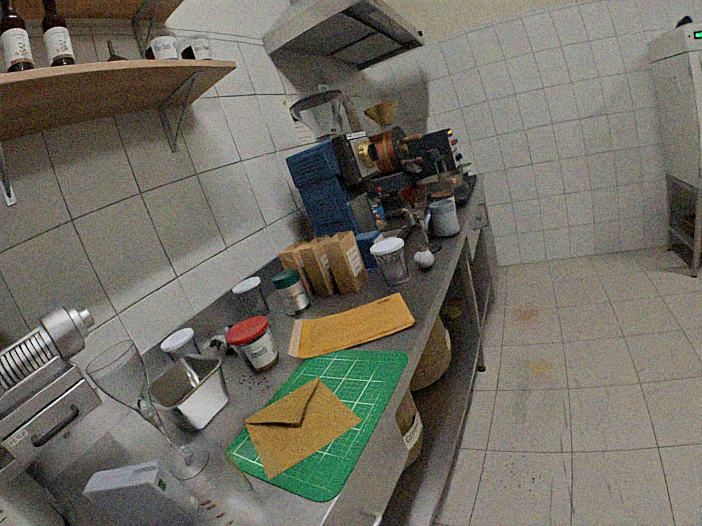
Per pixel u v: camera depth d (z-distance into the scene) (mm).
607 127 1593
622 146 1591
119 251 671
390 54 1833
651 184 1578
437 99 2063
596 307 1499
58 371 386
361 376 523
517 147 1960
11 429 235
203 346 831
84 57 566
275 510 318
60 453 450
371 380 504
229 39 1015
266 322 632
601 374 1105
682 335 1014
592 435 884
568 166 1841
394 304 709
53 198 531
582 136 1707
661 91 1213
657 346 1054
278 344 731
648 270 1541
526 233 2191
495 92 1860
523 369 1355
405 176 1520
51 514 277
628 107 1462
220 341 740
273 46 1168
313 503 318
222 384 552
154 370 693
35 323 478
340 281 873
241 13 1070
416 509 743
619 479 686
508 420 1133
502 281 2177
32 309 476
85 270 592
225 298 920
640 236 1753
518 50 1654
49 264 519
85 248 596
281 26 1109
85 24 549
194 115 886
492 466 971
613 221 1824
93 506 351
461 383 1163
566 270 1965
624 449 765
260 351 614
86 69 410
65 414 297
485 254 1724
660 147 1448
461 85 1941
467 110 2006
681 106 1056
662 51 1044
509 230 2246
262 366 624
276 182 1195
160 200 781
